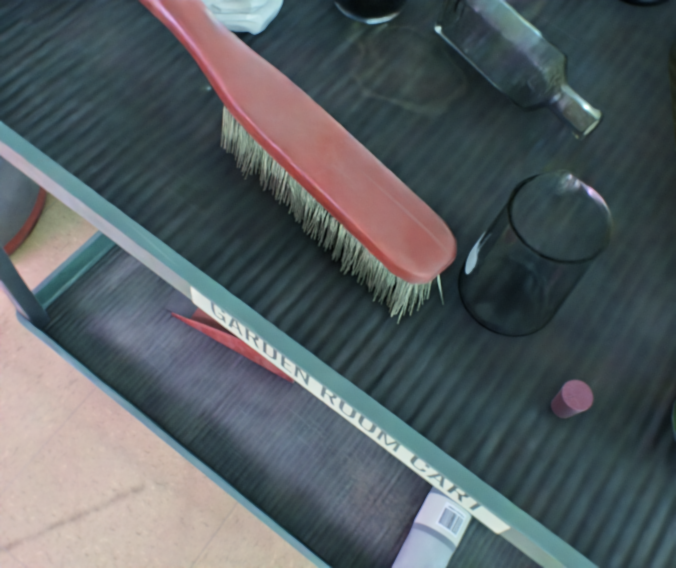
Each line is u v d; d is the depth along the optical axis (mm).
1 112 436
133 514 1097
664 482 373
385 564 927
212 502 1116
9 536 1066
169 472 1130
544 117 477
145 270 1081
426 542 889
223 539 1093
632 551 355
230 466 963
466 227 432
